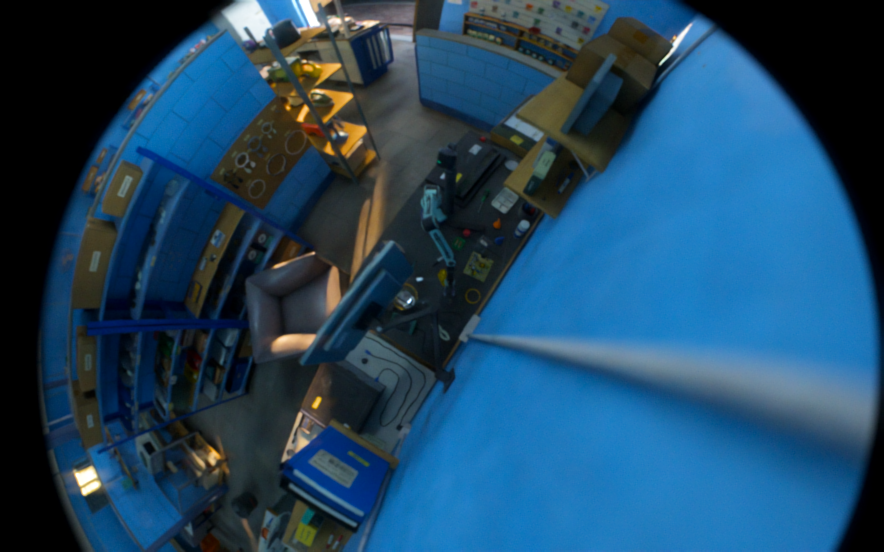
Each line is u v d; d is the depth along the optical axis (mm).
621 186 301
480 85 1391
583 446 136
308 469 608
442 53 1087
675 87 177
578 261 332
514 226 1424
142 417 1421
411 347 1483
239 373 1960
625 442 108
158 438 1512
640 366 102
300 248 1957
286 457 1507
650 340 126
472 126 2009
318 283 1708
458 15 1060
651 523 67
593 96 307
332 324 736
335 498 603
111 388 533
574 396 176
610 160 464
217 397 1739
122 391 603
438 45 990
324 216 2067
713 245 92
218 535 2473
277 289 1544
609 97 289
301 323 1713
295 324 1714
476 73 1252
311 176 1707
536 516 134
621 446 109
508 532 145
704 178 106
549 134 451
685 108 140
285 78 663
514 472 190
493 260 1445
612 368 129
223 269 1290
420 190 1365
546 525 121
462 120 1985
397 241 1401
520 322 461
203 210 904
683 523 54
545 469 157
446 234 1411
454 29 1349
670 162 167
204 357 1357
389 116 1935
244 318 2003
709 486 53
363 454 857
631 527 74
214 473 2115
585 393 165
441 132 2007
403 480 618
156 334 890
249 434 2290
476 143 1273
